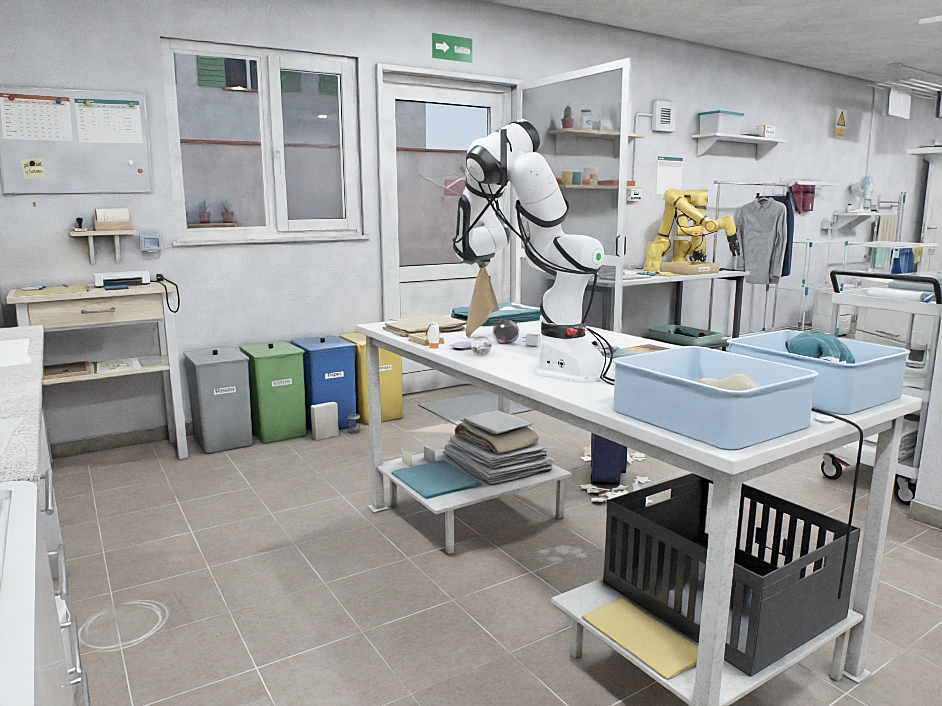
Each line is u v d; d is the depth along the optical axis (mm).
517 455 2711
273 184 3844
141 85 3361
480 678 1826
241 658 1905
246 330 3877
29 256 3233
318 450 3578
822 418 1463
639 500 1949
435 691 1775
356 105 4020
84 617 2087
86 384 3473
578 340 1867
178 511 2848
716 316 6135
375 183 4139
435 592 2246
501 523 2741
